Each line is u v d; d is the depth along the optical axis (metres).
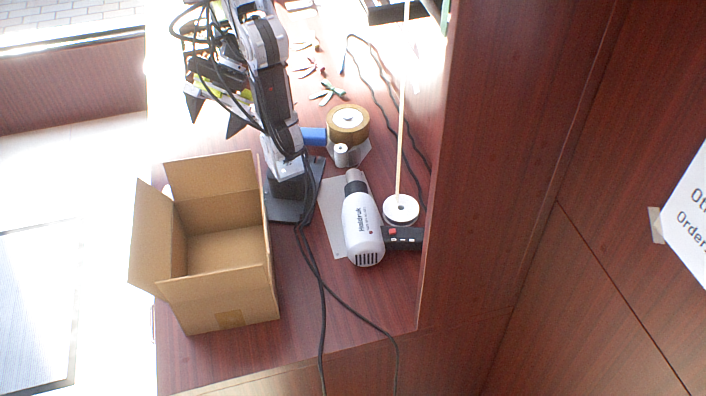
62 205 2.440
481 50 0.579
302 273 1.116
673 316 0.622
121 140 2.713
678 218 0.581
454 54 0.573
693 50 0.517
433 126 1.243
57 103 2.704
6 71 2.521
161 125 1.432
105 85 2.701
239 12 1.159
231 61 1.202
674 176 0.575
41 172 2.580
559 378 0.935
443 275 0.902
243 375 0.977
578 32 0.595
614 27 0.604
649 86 0.583
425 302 0.953
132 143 2.697
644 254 0.649
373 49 1.630
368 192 1.256
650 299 0.656
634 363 0.715
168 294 0.906
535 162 0.744
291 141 1.134
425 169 1.302
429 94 1.223
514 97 0.643
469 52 0.576
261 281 0.933
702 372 0.596
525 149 0.718
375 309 1.057
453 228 0.809
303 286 1.096
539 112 0.673
